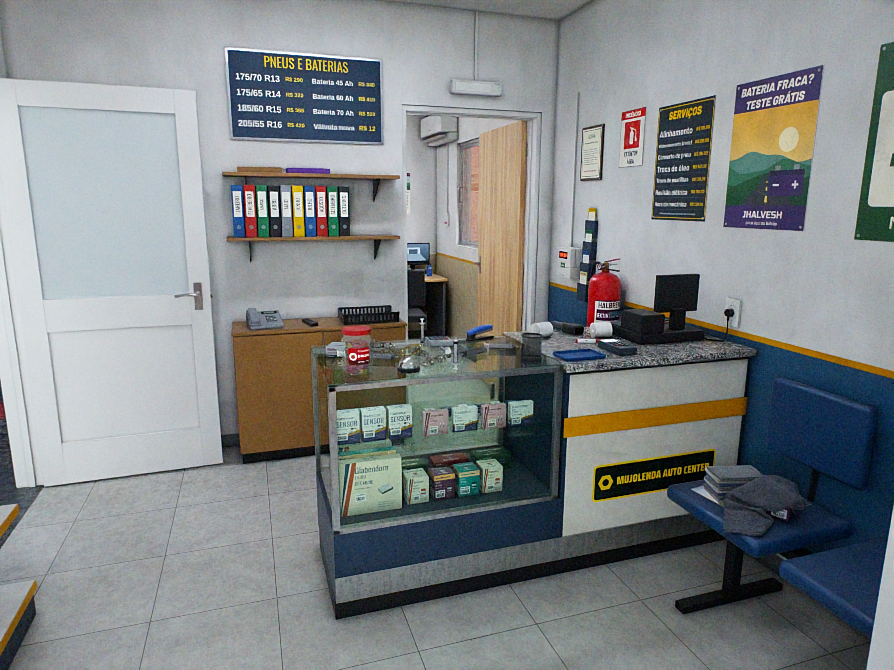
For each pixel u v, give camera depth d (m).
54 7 3.125
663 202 3.094
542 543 2.438
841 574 1.773
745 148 2.570
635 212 3.325
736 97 2.601
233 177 3.547
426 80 3.789
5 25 3.076
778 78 2.393
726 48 2.641
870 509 2.135
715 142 2.734
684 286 2.730
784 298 2.429
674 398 2.512
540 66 4.004
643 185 3.245
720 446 2.643
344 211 3.579
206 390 3.463
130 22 3.241
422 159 6.634
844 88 2.138
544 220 4.227
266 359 3.475
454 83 3.798
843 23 2.127
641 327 2.613
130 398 3.344
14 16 3.080
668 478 2.584
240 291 3.681
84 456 3.306
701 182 2.829
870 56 2.044
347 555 2.180
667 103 3.025
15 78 3.131
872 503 2.127
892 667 1.221
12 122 2.914
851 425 2.073
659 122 3.088
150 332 3.316
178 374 3.407
